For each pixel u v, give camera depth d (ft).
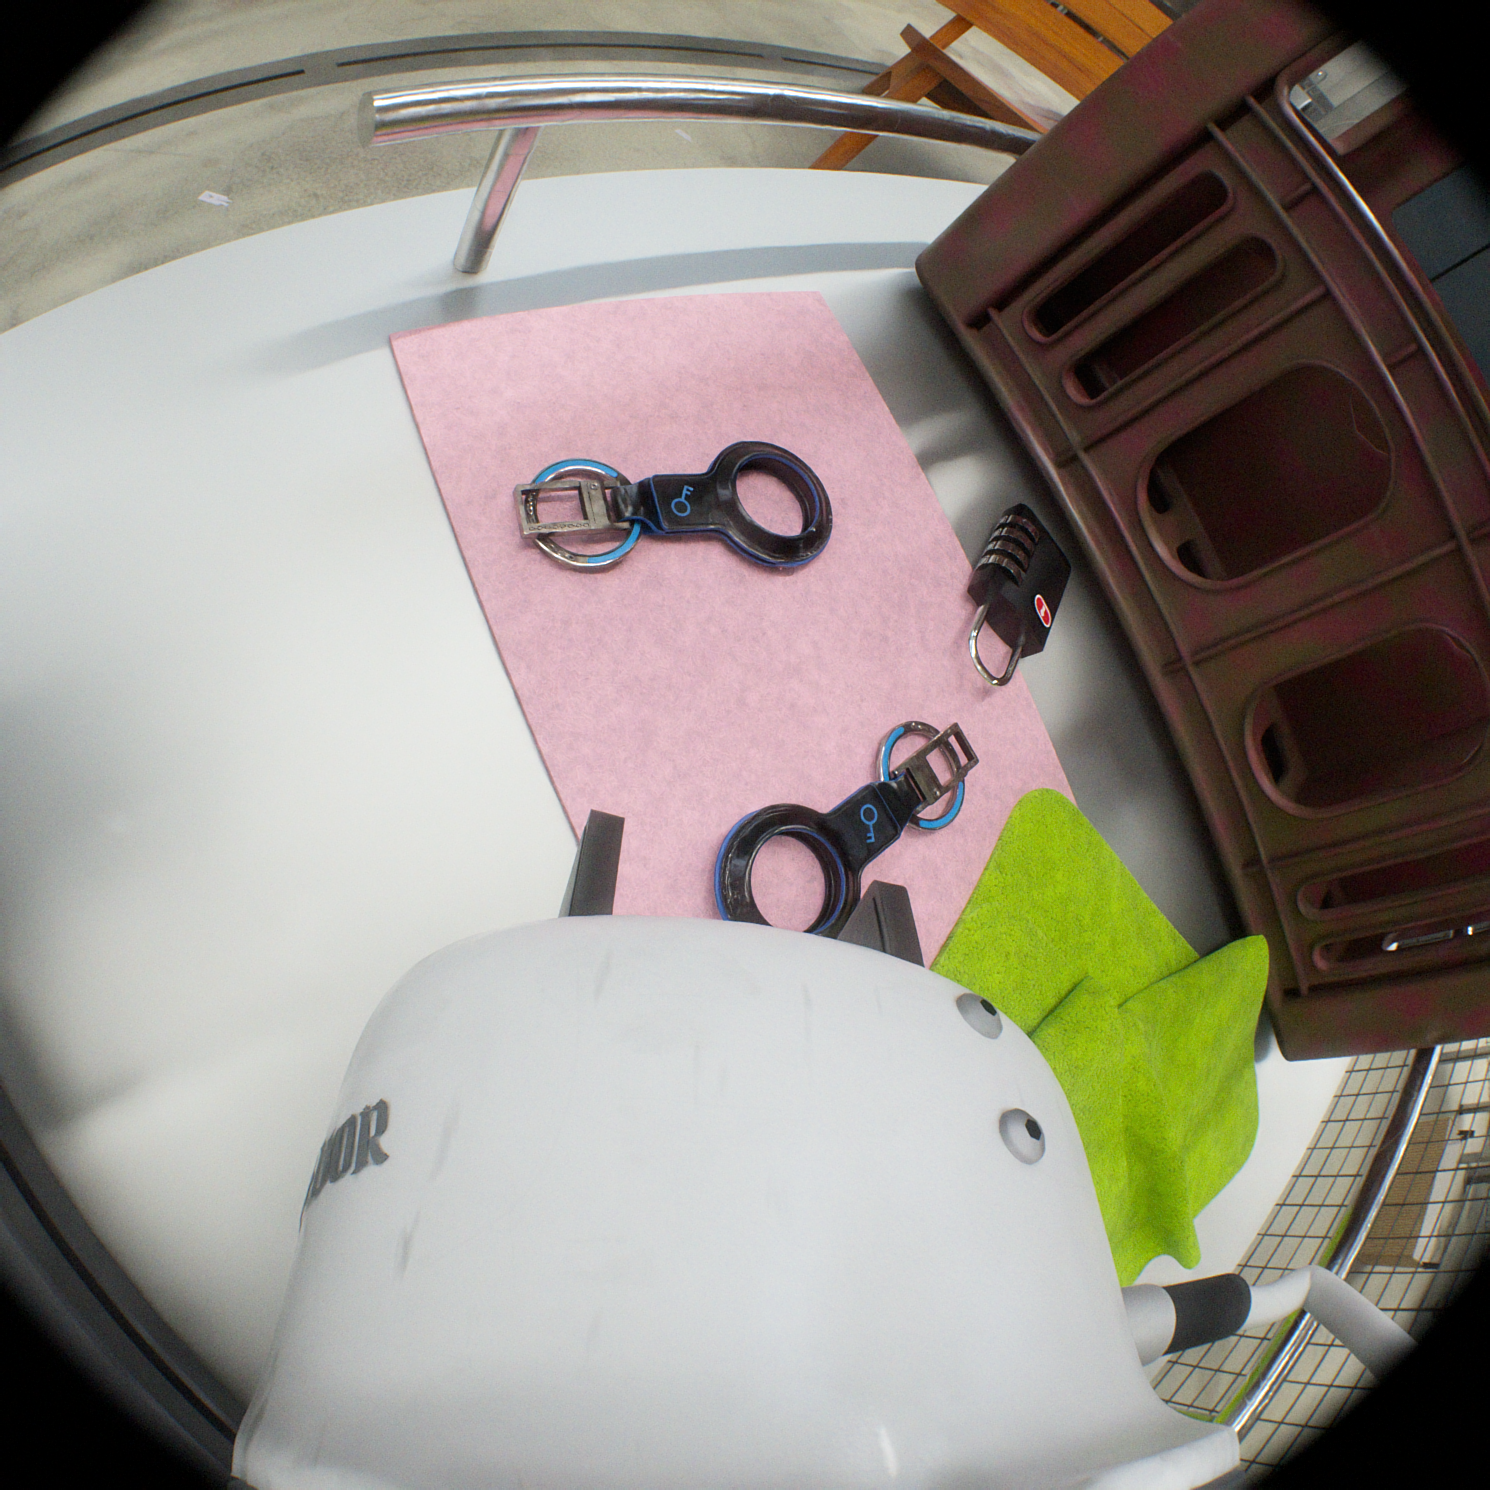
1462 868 0.917
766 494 0.832
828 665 0.808
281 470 0.625
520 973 0.206
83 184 2.393
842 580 0.844
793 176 1.039
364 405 0.673
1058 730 0.942
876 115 0.730
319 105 3.092
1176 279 0.751
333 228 0.699
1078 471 0.988
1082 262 0.835
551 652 0.688
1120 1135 0.780
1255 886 0.973
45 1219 0.338
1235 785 0.943
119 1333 0.310
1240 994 0.944
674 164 3.996
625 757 0.693
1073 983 0.831
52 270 2.285
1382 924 0.810
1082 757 0.951
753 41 4.898
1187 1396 3.372
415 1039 0.194
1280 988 0.970
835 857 0.720
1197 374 0.786
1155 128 0.656
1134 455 0.912
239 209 2.778
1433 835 0.723
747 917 0.672
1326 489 0.955
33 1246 0.287
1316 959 0.905
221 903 0.525
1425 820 0.726
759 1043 0.189
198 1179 0.452
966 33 7.160
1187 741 0.980
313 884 0.562
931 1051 0.203
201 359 0.607
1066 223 0.812
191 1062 0.479
